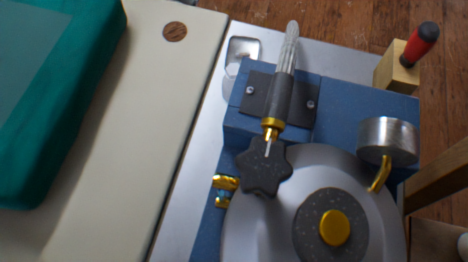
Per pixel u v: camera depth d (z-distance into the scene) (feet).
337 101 1.648
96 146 1.908
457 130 5.041
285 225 1.106
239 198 1.201
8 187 1.531
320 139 1.547
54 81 1.779
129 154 1.910
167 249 1.747
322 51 2.442
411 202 3.381
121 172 1.861
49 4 1.993
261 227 1.107
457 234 3.670
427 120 5.059
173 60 2.221
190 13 2.412
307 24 5.620
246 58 1.698
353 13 5.855
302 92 1.637
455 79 5.470
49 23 1.925
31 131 1.644
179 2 2.588
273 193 0.984
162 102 2.077
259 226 1.109
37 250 1.648
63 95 1.756
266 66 1.691
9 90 1.725
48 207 1.739
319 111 1.612
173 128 2.011
